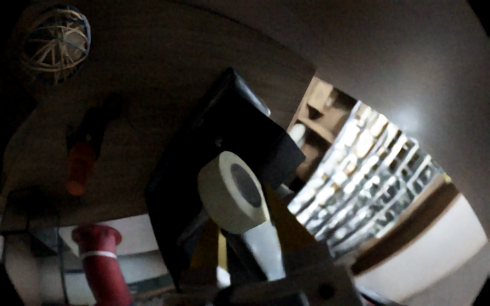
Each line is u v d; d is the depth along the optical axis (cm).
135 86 12.9
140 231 46.9
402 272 95.2
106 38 7.9
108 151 14.9
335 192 188.5
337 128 179.1
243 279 11.6
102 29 7.0
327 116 187.8
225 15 13.3
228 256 13.1
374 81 12.4
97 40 7.4
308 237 6.8
